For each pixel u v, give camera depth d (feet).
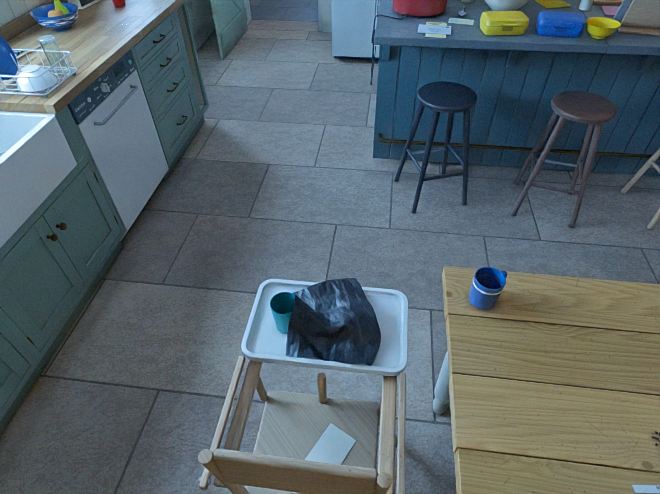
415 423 5.768
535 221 8.507
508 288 4.173
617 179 9.395
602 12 7.854
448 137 8.745
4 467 5.442
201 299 7.249
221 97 12.219
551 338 3.783
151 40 8.188
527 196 9.044
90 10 8.351
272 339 3.870
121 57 7.259
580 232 8.264
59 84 5.991
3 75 5.649
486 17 7.070
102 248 7.199
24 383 5.781
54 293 6.225
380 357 3.733
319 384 3.821
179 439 5.658
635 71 7.945
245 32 15.648
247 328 3.899
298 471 2.558
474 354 3.683
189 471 5.385
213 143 10.572
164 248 8.092
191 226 8.520
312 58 13.999
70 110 6.230
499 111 8.794
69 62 6.672
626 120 8.596
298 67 13.535
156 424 5.798
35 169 5.568
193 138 10.741
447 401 5.491
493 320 3.921
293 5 17.667
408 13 7.719
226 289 7.394
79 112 6.373
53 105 5.750
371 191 9.202
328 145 10.449
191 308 7.123
